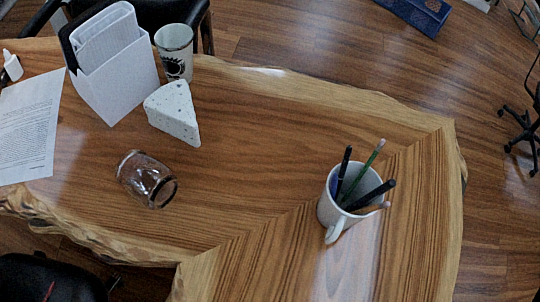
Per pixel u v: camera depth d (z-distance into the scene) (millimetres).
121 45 467
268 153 568
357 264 485
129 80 527
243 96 624
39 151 516
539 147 1703
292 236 499
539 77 2187
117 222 476
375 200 454
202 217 499
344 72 1748
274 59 1739
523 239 1333
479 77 1928
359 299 456
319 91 651
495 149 1619
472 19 2365
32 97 574
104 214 479
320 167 565
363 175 473
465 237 1326
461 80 1871
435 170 587
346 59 1804
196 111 596
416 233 519
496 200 1444
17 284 620
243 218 505
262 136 584
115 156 533
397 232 517
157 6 929
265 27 1869
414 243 509
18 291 610
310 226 510
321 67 1747
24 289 619
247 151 565
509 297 1155
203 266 461
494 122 1730
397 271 483
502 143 1652
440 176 582
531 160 1627
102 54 444
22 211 463
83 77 449
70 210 473
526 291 1162
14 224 1112
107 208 485
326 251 491
